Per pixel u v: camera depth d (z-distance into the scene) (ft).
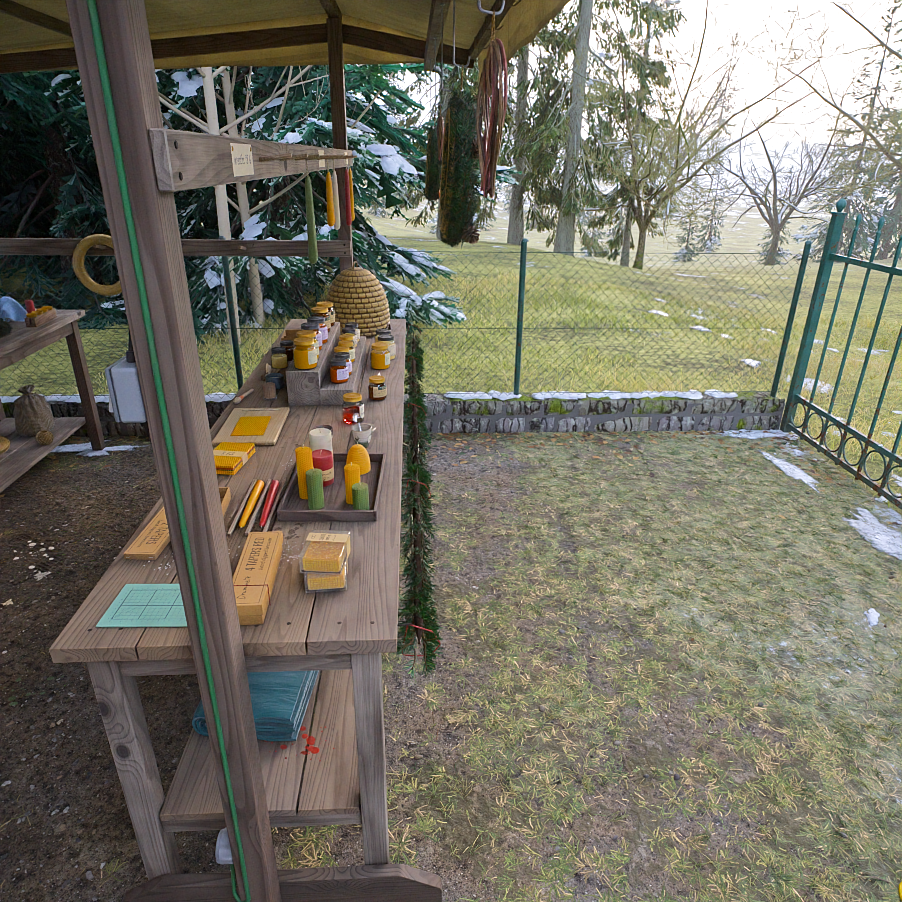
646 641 7.797
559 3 4.962
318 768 4.978
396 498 5.517
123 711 4.164
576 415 13.621
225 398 13.269
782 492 11.367
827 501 11.086
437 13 6.340
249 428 6.750
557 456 12.620
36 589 8.567
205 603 3.446
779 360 13.712
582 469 12.105
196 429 3.056
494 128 2.860
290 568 4.561
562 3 4.857
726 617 8.228
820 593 8.713
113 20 2.361
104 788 5.898
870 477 11.378
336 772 4.948
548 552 9.534
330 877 4.809
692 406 13.684
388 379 8.466
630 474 11.939
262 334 20.511
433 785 5.970
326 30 9.960
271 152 4.456
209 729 3.820
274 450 6.381
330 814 4.696
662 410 13.653
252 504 5.296
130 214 2.606
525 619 8.140
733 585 8.851
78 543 9.588
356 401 6.932
